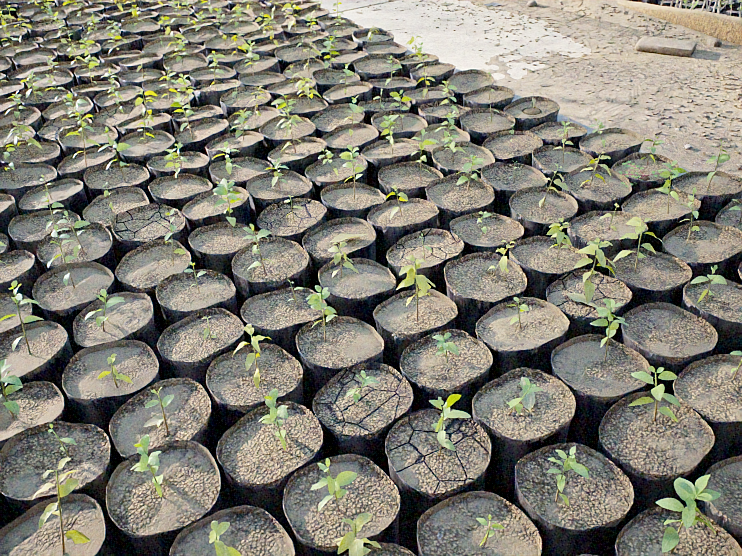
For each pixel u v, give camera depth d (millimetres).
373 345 1031
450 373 959
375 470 840
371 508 798
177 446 862
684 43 2520
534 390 859
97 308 1133
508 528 774
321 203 1349
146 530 783
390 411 909
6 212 1371
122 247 1294
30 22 2639
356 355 1011
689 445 842
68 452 888
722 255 1166
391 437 867
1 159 1601
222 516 791
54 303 1141
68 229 1303
